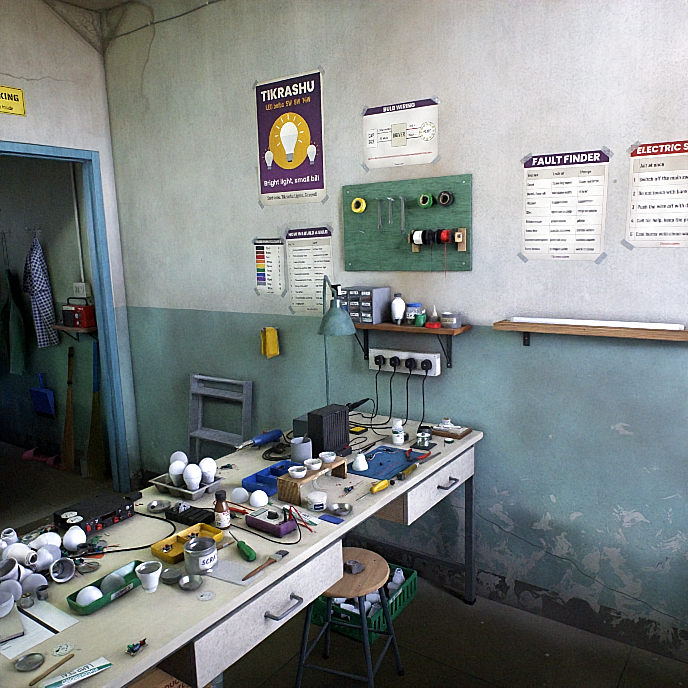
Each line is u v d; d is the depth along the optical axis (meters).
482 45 2.305
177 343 3.603
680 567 2.187
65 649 1.229
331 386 2.982
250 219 3.118
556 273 2.278
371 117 2.624
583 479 2.340
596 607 2.388
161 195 3.481
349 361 2.895
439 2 2.375
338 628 2.447
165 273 3.567
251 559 1.544
